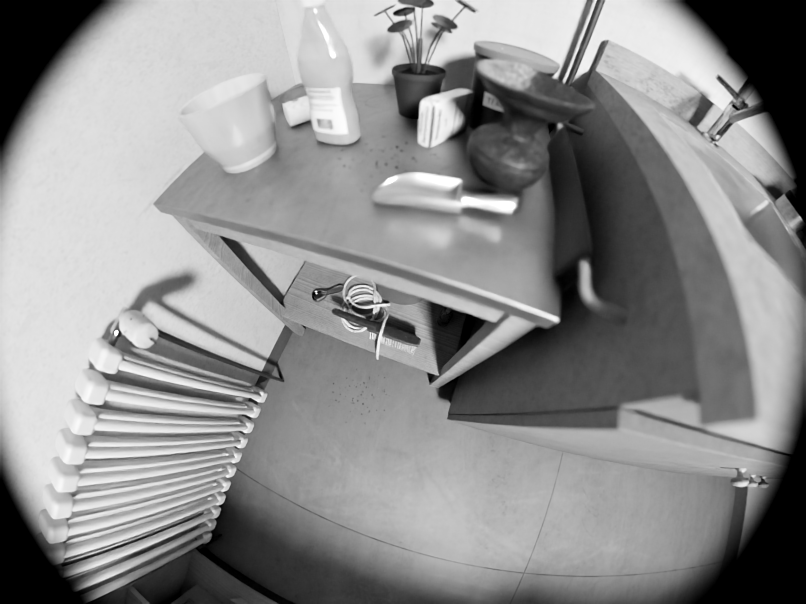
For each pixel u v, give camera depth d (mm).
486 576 606
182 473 475
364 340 766
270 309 748
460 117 310
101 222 236
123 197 258
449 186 268
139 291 342
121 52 138
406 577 620
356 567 637
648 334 135
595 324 209
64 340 211
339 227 258
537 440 469
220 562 589
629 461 437
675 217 120
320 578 611
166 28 170
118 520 244
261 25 309
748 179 162
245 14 264
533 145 222
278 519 704
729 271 73
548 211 271
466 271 234
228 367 668
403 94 325
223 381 657
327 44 193
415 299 781
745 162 185
